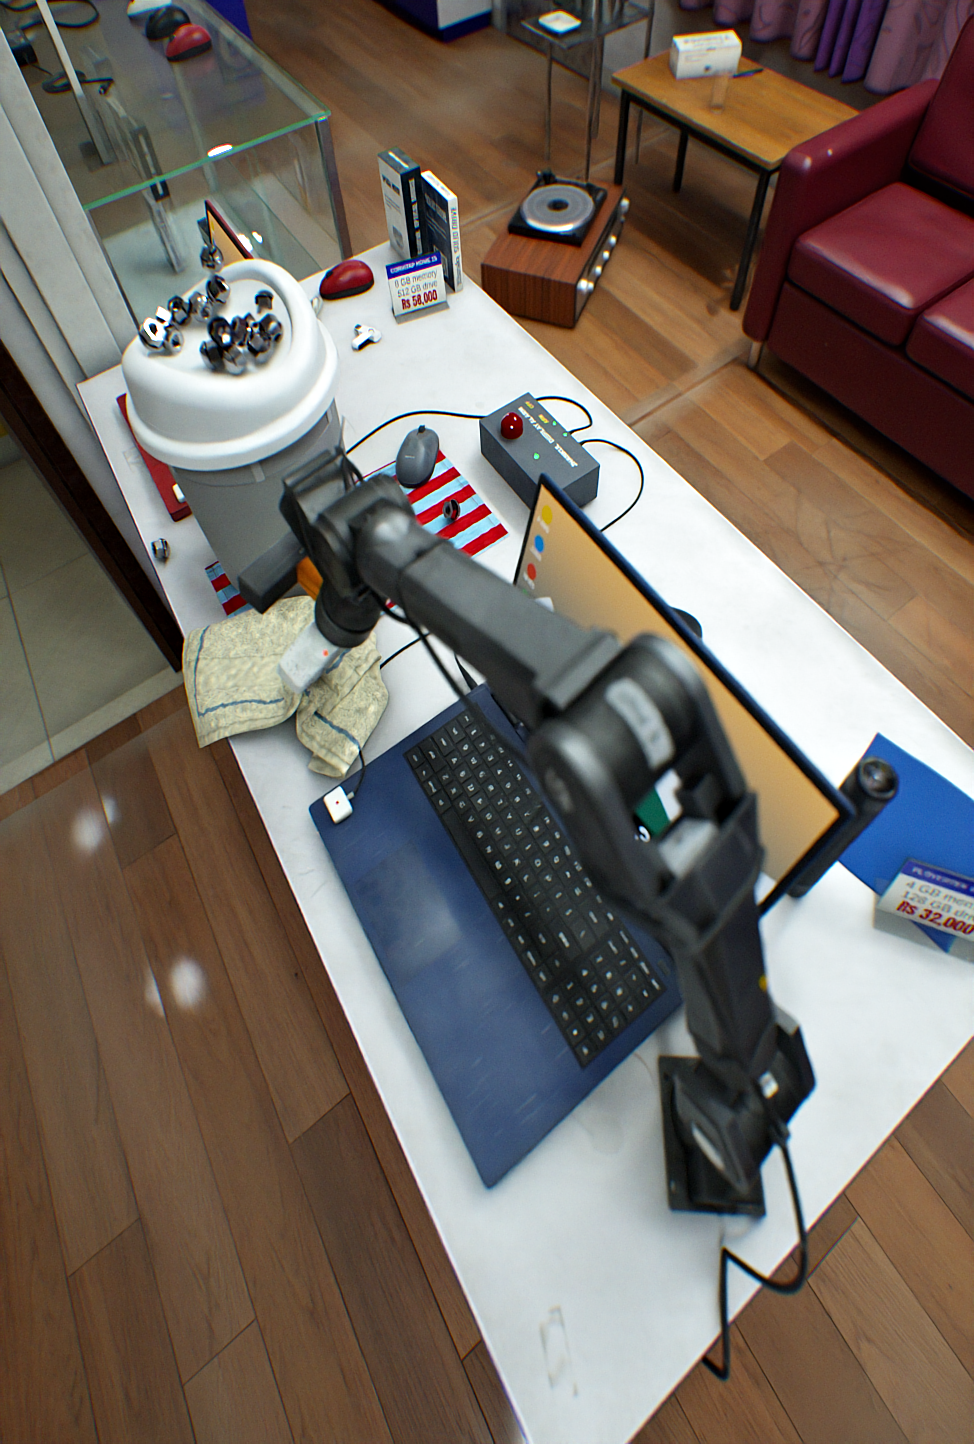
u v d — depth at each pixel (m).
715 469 2.100
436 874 0.675
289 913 1.500
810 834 0.471
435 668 0.816
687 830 0.360
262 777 0.758
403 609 0.457
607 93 3.457
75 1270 1.210
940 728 0.741
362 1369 1.124
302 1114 1.309
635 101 2.472
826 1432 1.057
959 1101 1.260
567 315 2.456
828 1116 0.572
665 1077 0.593
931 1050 0.592
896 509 1.979
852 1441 1.051
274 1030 1.385
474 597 0.404
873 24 2.203
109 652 1.882
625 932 0.637
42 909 1.536
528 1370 0.505
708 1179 0.499
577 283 2.365
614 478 0.957
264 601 0.610
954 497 1.989
